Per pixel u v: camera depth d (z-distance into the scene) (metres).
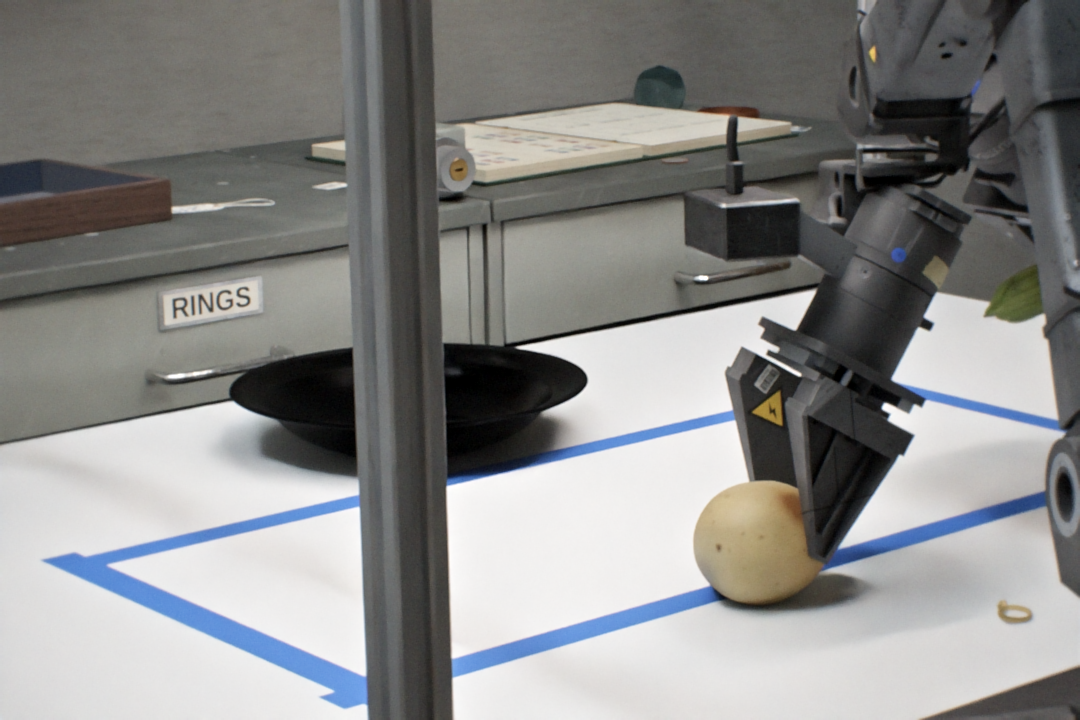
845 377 1.431
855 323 1.451
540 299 2.318
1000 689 1.337
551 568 1.559
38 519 1.688
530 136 2.544
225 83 2.603
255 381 1.886
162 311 2.063
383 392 0.748
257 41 2.619
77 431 1.917
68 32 2.480
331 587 1.531
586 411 1.943
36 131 2.475
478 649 1.416
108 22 2.507
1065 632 1.423
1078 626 1.432
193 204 2.266
